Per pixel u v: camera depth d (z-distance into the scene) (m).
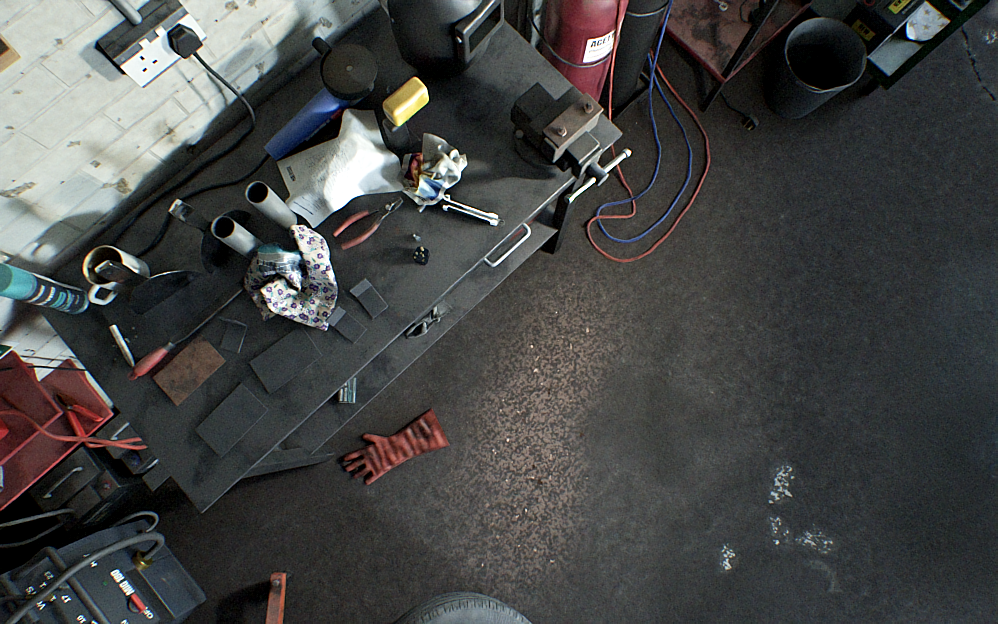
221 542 2.032
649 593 1.995
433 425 2.073
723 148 2.266
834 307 2.157
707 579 2.001
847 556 2.011
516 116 1.252
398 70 1.343
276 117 1.326
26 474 1.523
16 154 1.031
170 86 1.154
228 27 1.147
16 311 1.314
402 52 1.254
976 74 2.312
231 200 1.293
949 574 1.999
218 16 1.112
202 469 1.195
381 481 2.063
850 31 2.062
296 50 1.325
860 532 2.024
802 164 2.253
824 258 2.189
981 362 2.120
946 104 2.291
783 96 2.164
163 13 0.988
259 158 1.309
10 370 1.383
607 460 2.070
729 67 2.007
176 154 1.302
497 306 2.166
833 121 2.282
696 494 2.049
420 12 1.102
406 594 1.999
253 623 1.987
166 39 1.016
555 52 1.682
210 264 1.239
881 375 2.114
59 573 1.538
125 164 1.221
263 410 1.212
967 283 2.170
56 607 1.477
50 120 1.029
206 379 1.226
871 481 2.052
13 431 1.359
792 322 2.149
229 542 2.031
